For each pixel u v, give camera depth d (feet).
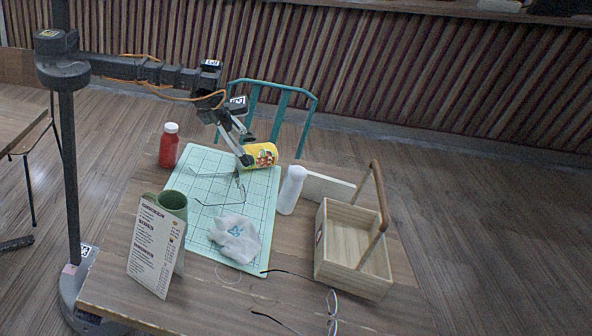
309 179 3.280
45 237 6.117
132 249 2.603
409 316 2.436
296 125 9.139
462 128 8.097
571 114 7.232
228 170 3.714
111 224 3.113
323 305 2.500
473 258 5.782
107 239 2.977
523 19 6.665
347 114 8.763
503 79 7.337
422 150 8.249
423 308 2.483
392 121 8.542
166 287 2.481
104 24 9.908
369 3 7.376
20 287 5.333
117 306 2.490
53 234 6.171
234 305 2.498
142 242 2.520
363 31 7.837
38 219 6.457
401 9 7.236
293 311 2.463
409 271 2.729
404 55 7.791
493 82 7.474
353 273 2.487
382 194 2.403
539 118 7.504
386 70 8.001
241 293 2.574
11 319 4.929
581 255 5.836
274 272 2.719
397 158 7.993
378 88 8.236
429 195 7.003
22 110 4.768
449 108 7.991
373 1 7.493
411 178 7.425
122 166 7.732
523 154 7.973
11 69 6.426
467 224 6.383
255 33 8.640
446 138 8.358
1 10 10.805
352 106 8.628
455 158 7.999
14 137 4.233
